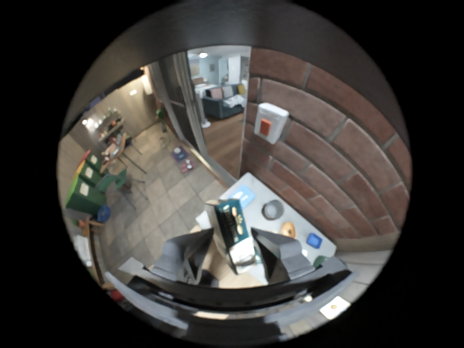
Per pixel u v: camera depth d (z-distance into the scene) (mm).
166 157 1701
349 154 133
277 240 61
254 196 431
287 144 277
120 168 1525
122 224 857
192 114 956
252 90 232
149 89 1434
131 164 1600
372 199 96
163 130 2092
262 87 205
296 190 357
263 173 472
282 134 268
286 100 188
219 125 2312
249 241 100
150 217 1040
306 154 241
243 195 433
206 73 3642
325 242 295
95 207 641
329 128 148
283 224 365
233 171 1536
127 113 1614
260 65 158
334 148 163
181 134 1867
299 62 99
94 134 925
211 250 349
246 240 99
